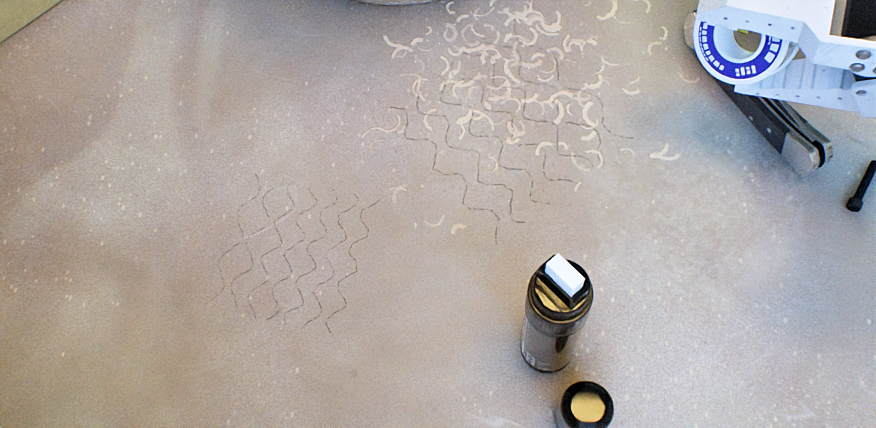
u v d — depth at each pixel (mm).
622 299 448
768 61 384
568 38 518
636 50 511
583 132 490
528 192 477
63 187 499
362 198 483
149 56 534
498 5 531
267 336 453
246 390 442
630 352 436
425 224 473
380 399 435
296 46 529
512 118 497
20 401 448
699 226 462
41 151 511
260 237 477
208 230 481
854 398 419
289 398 438
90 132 514
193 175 497
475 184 481
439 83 511
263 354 449
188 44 536
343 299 459
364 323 452
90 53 538
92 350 457
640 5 524
